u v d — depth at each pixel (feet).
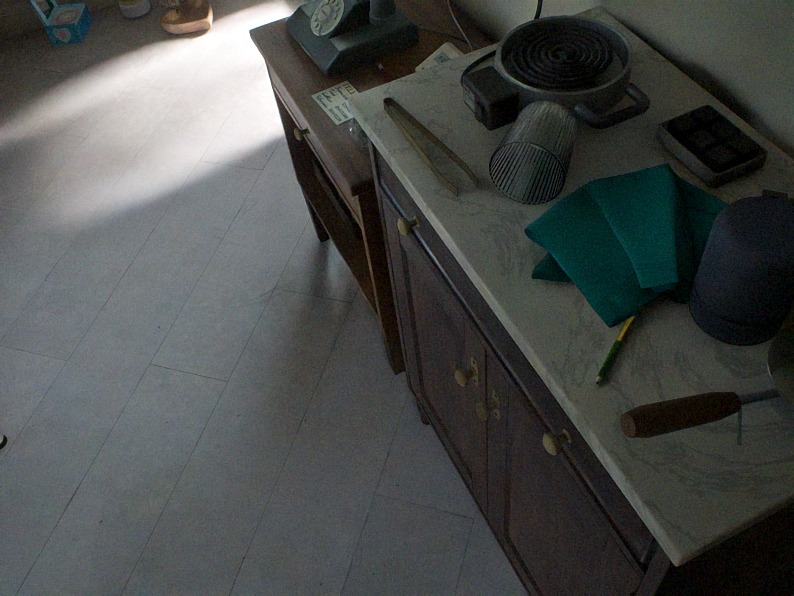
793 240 2.136
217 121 7.902
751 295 2.205
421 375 4.692
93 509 5.316
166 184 7.367
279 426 5.586
